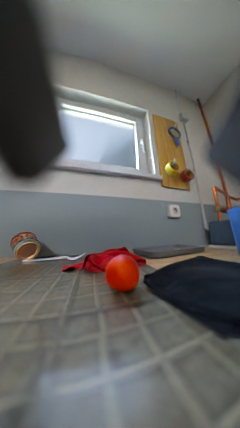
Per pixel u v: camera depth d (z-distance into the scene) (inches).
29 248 15.49
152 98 39.02
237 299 3.90
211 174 39.28
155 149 33.33
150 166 33.89
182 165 34.39
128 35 29.02
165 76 39.90
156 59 34.93
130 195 27.39
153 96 39.53
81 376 2.16
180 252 16.81
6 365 2.20
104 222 24.11
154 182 30.45
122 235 24.69
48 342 3.01
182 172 30.99
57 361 2.47
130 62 35.75
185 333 3.29
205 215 33.78
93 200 24.41
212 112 45.92
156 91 40.98
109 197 25.66
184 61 35.14
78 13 24.05
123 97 34.49
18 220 19.39
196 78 40.03
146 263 13.09
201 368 2.22
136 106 35.29
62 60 30.72
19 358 2.42
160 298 5.49
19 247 14.21
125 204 26.48
